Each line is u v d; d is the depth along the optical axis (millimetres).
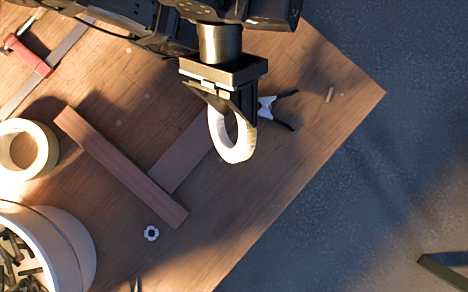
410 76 1764
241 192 874
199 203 873
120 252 871
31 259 867
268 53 883
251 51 883
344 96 879
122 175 835
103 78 882
